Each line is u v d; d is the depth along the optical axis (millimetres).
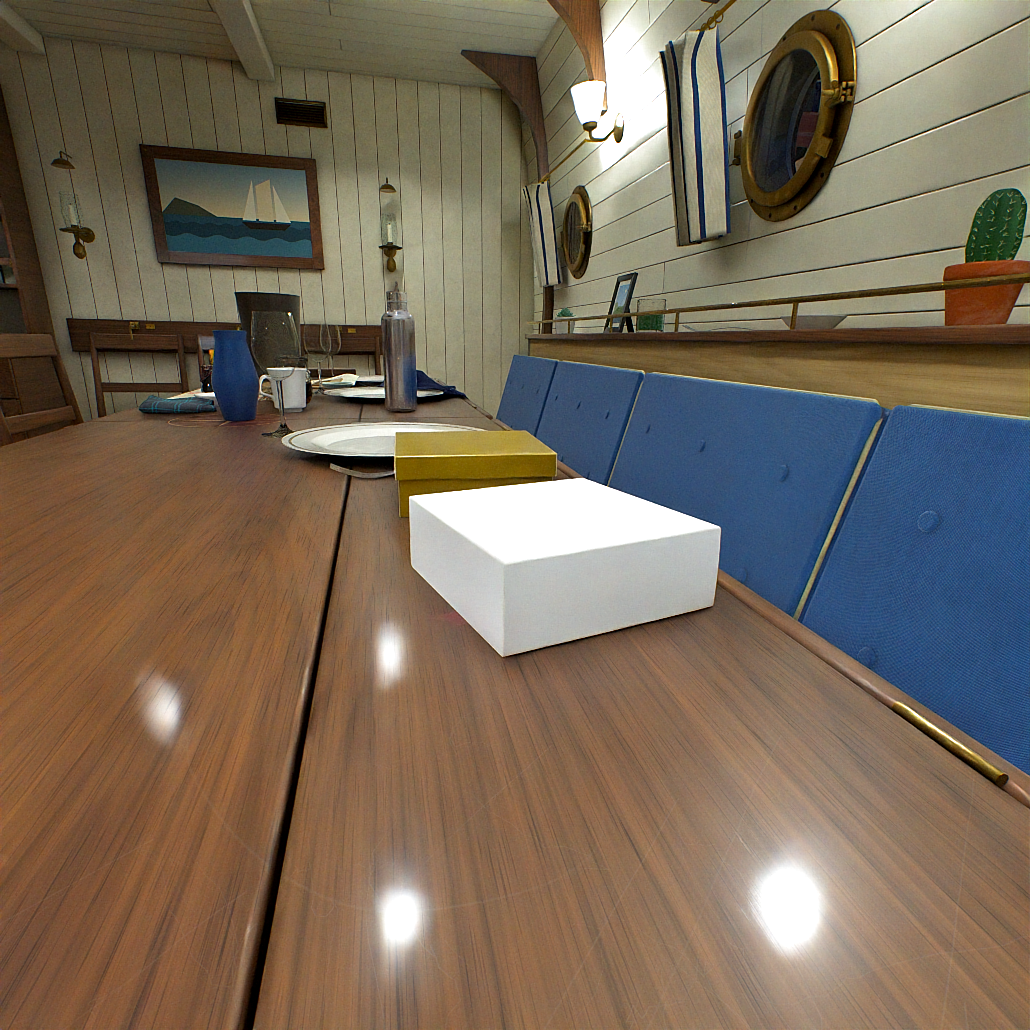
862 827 224
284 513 600
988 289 788
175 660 330
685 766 253
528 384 2345
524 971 171
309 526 560
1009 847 218
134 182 3086
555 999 165
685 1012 162
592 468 1556
